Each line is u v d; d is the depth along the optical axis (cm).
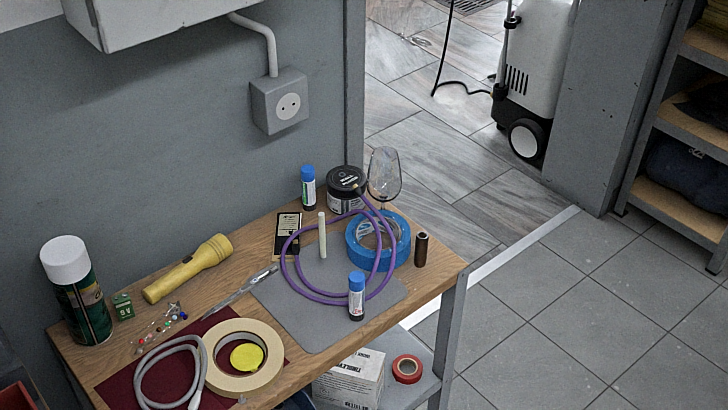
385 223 124.9
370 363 134.1
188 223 124.5
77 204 107.3
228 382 103.9
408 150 283.1
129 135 106.8
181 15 88.3
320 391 138.8
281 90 115.3
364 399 136.1
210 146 118.4
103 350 110.7
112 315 115.8
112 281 120.0
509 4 250.4
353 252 122.2
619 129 230.1
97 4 80.5
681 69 234.1
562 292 229.1
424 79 321.8
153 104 106.7
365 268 123.0
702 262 239.6
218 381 103.8
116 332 113.3
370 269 122.7
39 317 113.9
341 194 130.0
